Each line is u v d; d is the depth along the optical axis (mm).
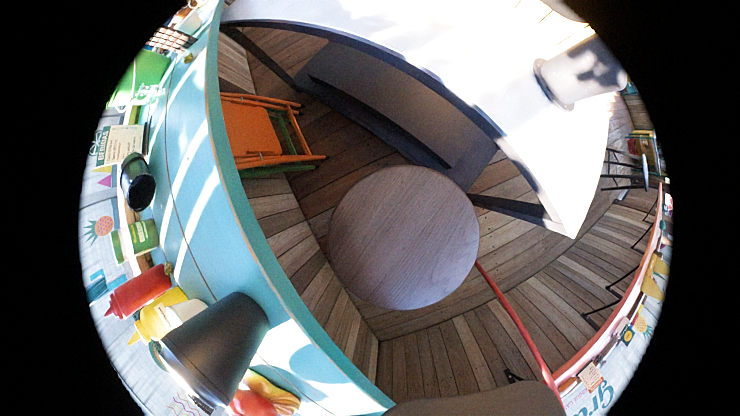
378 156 1023
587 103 140
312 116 981
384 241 370
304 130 1005
